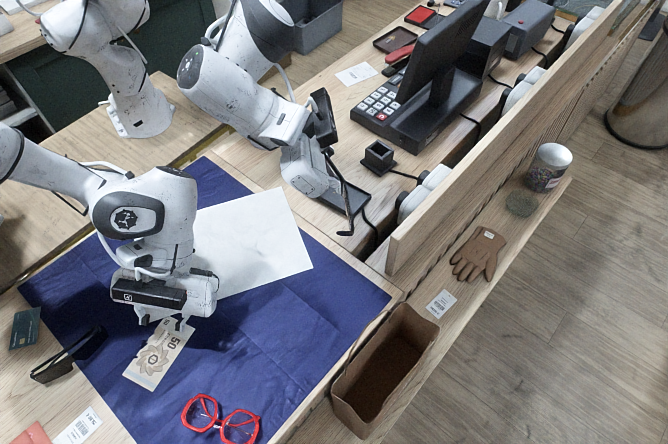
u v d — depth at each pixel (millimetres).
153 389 832
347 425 961
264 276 972
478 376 1725
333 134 684
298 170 699
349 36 3158
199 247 1020
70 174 754
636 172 2340
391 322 969
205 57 610
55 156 733
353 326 901
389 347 1073
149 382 840
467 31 1120
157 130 1272
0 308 940
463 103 1242
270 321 910
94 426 797
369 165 1152
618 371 1727
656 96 2212
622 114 2414
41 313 930
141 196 724
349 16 3318
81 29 984
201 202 1101
